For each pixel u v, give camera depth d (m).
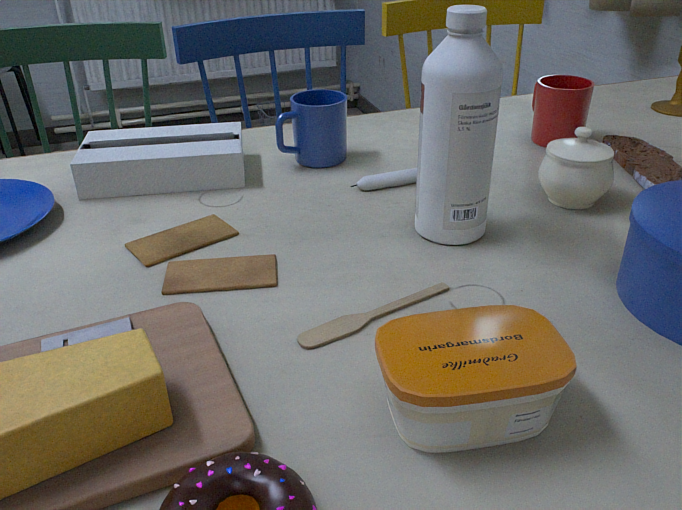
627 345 0.568
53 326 0.606
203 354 0.542
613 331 0.585
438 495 0.435
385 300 0.634
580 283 0.654
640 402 0.507
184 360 0.536
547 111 0.940
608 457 0.461
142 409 0.450
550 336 0.479
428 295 0.633
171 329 0.573
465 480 0.446
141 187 0.846
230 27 1.301
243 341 0.582
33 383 0.437
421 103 0.674
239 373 0.545
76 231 0.768
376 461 0.461
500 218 0.778
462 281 0.660
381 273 0.676
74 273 0.687
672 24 1.421
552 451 0.466
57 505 0.415
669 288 0.558
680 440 0.473
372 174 0.897
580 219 0.772
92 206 0.825
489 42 1.559
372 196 0.836
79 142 1.365
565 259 0.694
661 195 0.628
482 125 0.653
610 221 0.766
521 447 0.470
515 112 1.114
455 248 0.718
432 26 1.507
